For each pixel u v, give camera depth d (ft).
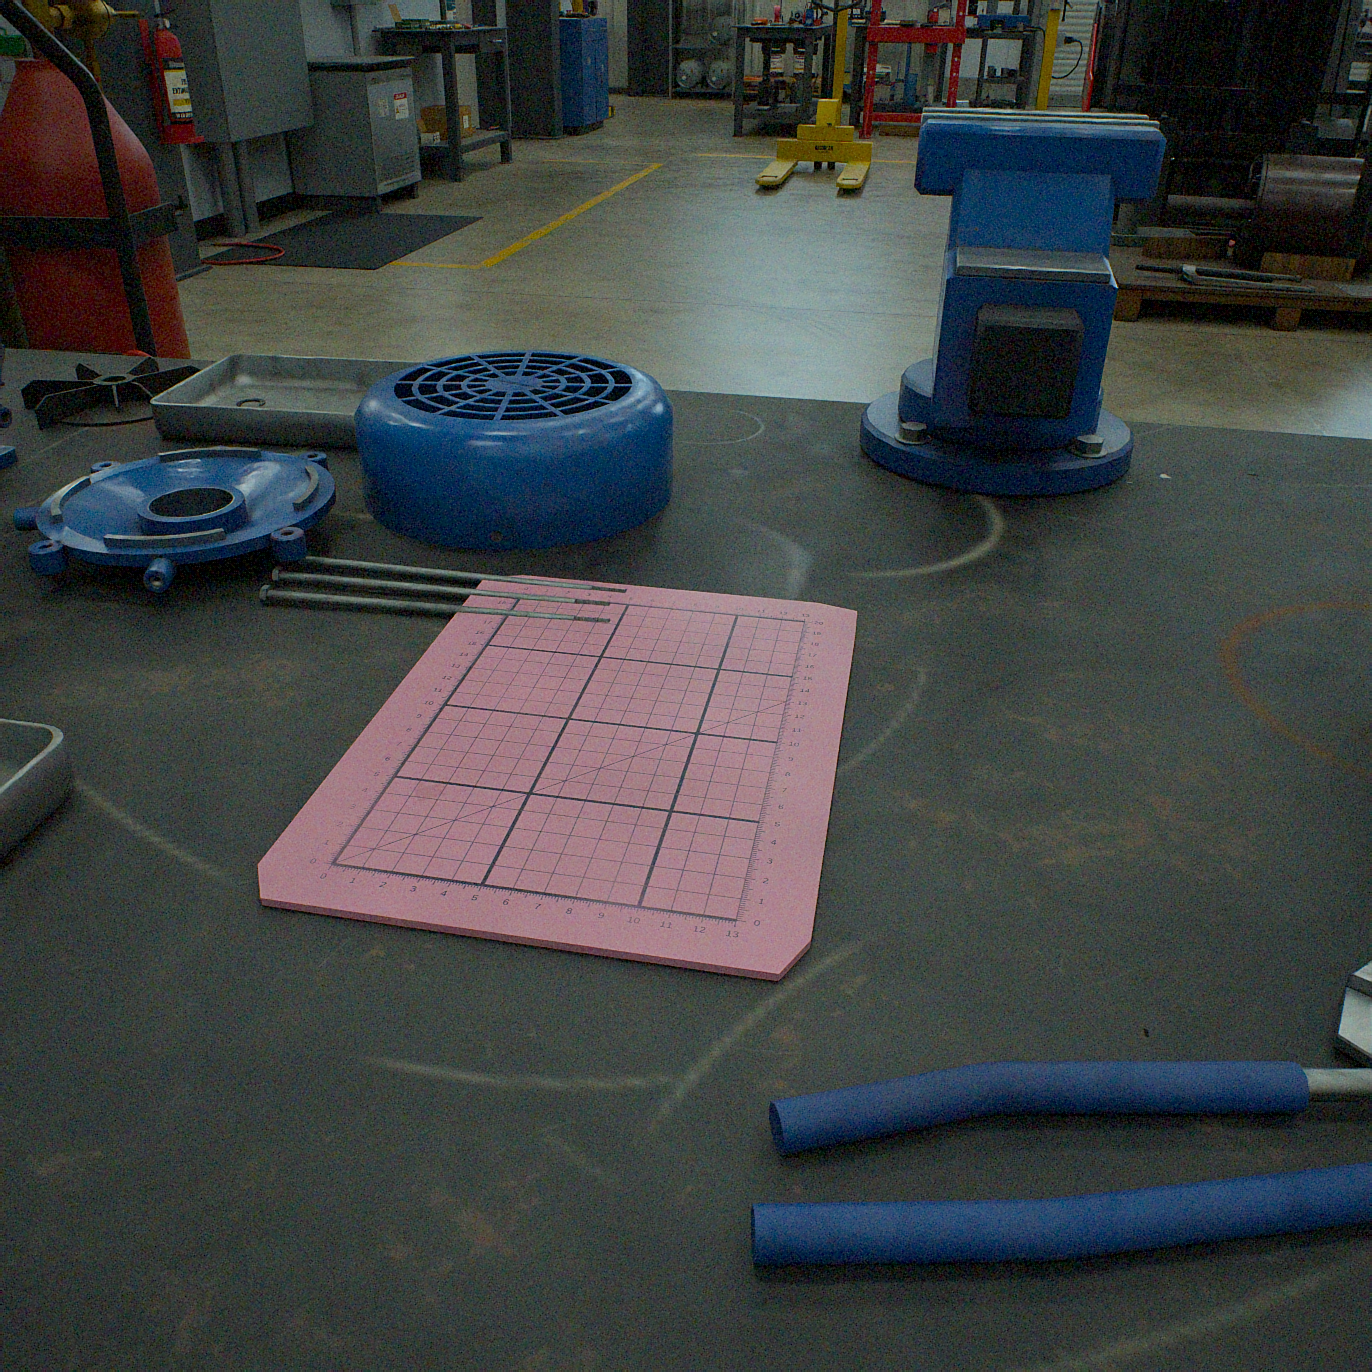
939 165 2.074
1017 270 1.929
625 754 1.418
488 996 1.091
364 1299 0.835
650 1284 0.848
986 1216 0.852
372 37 24.836
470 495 1.912
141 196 5.472
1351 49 18.121
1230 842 1.299
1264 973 1.124
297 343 13.998
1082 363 1.976
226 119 18.606
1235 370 13.407
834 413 2.611
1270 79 17.578
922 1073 1.017
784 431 2.501
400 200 23.631
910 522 2.078
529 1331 0.817
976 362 1.909
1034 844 1.294
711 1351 0.806
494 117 32.538
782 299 16.220
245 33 18.789
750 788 1.360
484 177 26.648
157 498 1.965
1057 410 1.917
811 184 26.136
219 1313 0.824
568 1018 1.069
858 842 1.294
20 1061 1.017
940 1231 0.845
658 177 26.872
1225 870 1.258
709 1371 0.794
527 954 1.139
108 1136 0.952
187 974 1.110
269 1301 0.833
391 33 24.682
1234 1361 0.801
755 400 2.688
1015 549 1.981
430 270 17.703
